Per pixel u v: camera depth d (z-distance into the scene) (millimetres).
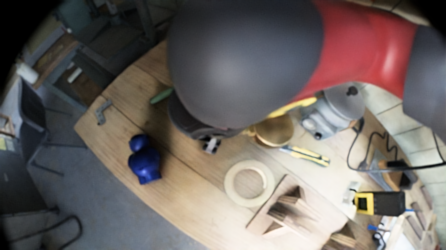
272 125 380
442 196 450
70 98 698
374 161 443
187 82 75
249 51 53
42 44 341
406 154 530
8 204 416
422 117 75
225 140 404
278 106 89
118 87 385
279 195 383
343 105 328
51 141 1078
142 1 259
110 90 380
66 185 1061
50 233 931
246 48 53
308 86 85
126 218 1126
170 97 165
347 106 329
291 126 387
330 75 83
